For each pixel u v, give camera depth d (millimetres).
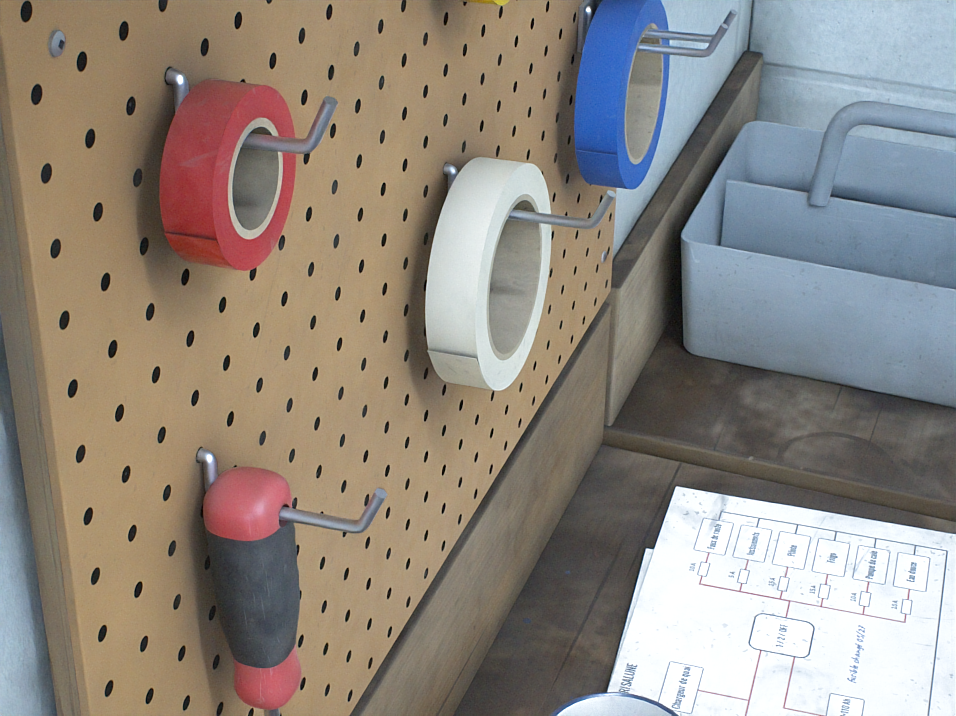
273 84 697
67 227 576
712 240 1527
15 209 553
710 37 1079
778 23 1678
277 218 648
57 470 602
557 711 1003
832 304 1404
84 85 569
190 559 711
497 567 1159
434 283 874
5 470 613
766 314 1430
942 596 1228
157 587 688
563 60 1060
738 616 1206
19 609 640
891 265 1494
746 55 1678
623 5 1071
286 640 728
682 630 1194
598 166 1078
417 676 1042
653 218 1416
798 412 1413
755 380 1450
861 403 1425
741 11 1642
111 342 617
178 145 602
